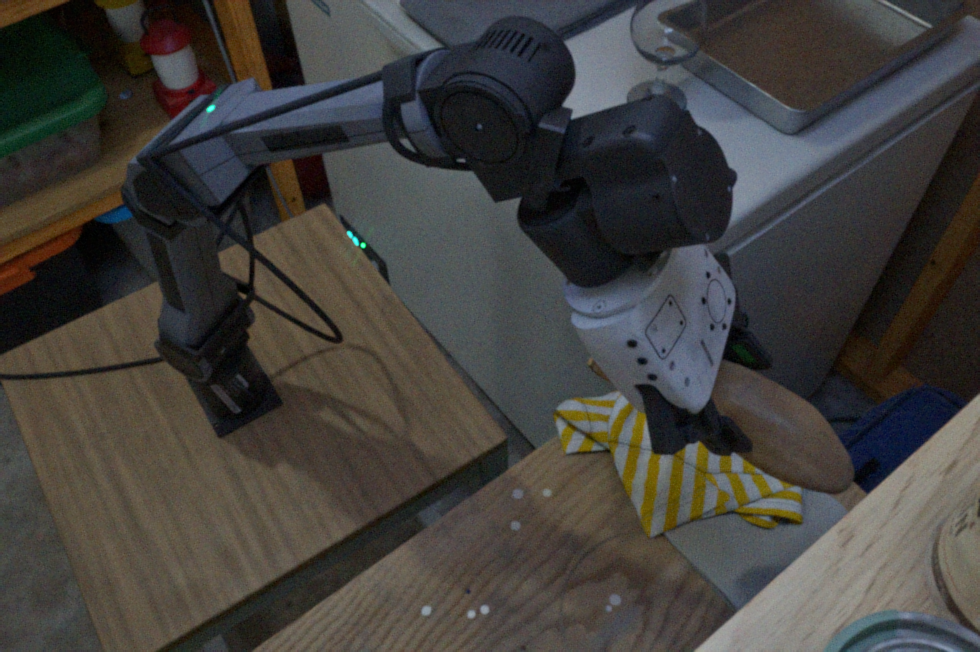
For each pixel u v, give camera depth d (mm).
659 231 412
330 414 932
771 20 1102
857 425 1434
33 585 1565
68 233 1670
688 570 777
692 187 407
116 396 954
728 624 356
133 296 1040
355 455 901
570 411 853
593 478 835
